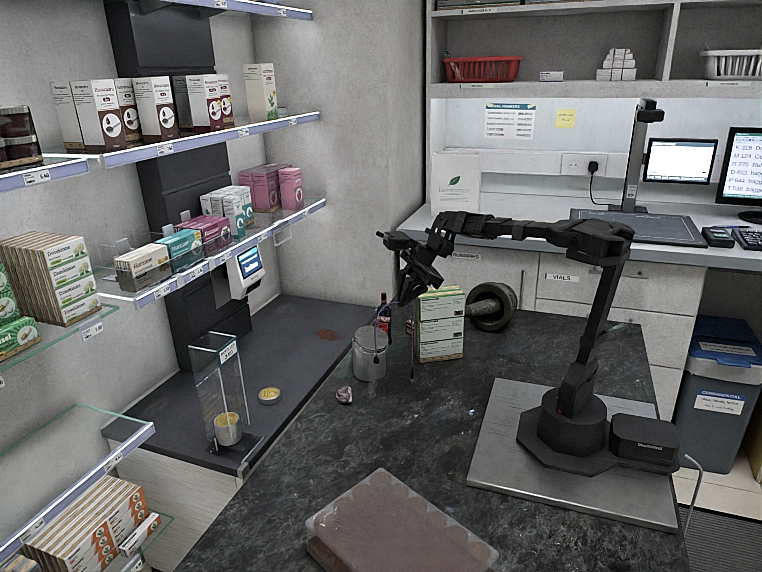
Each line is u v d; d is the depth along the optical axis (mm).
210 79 1285
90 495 1233
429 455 1026
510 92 1909
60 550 1087
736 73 1675
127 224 1367
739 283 2097
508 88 1907
